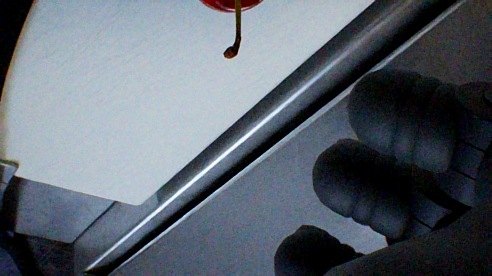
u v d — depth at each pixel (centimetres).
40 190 29.3
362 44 19.8
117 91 20.4
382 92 7.8
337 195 9.3
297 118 23.0
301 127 21.7
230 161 25.0
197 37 18.8
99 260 31.9
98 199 31.0
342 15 19.0
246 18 18.4
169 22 18.0
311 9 18.5
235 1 14.1
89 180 25.2
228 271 25.0
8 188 28.6
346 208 9.4
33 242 38.1
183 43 18.9
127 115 21.7
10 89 19.4
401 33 19.6
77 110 21.0
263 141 24.0
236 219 24.3
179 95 21.2
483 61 16.8
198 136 23.7
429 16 19.0
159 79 20.3
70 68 19.0
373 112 7.9
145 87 20.5
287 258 9.8
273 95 22.7
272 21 18.7
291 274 9.8
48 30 17.4
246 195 23.8
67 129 21.8
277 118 22.8
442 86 7.7
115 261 32.3
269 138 23.9
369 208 9.1
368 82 8.1
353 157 9.3
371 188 9.0
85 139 22.6
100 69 19.3
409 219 8.9
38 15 16.8
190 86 20.9
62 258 41.0
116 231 30.7
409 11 18.7
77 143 22.7
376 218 9.1
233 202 24.3
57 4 16.6
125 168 24.9
